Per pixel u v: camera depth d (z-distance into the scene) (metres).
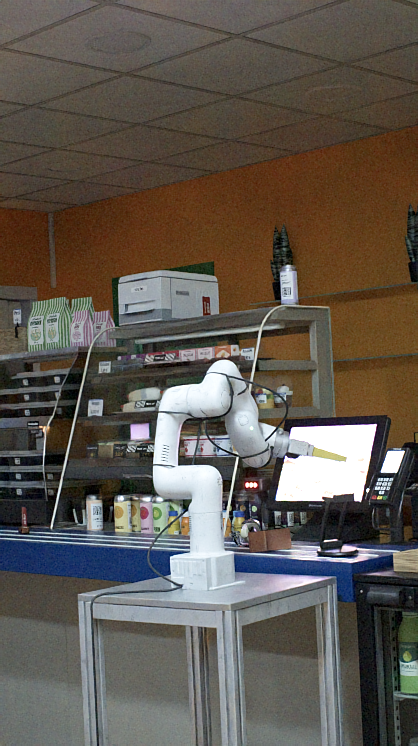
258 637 3.658
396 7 4.190
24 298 7.771
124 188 7.271
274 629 3.613
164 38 4.419
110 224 7.567
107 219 7.586
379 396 6.150
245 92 5.210
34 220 7.876
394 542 3.494
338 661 2.988
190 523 2.944
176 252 7.161
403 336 6.045
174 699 3.913
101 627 2.907
